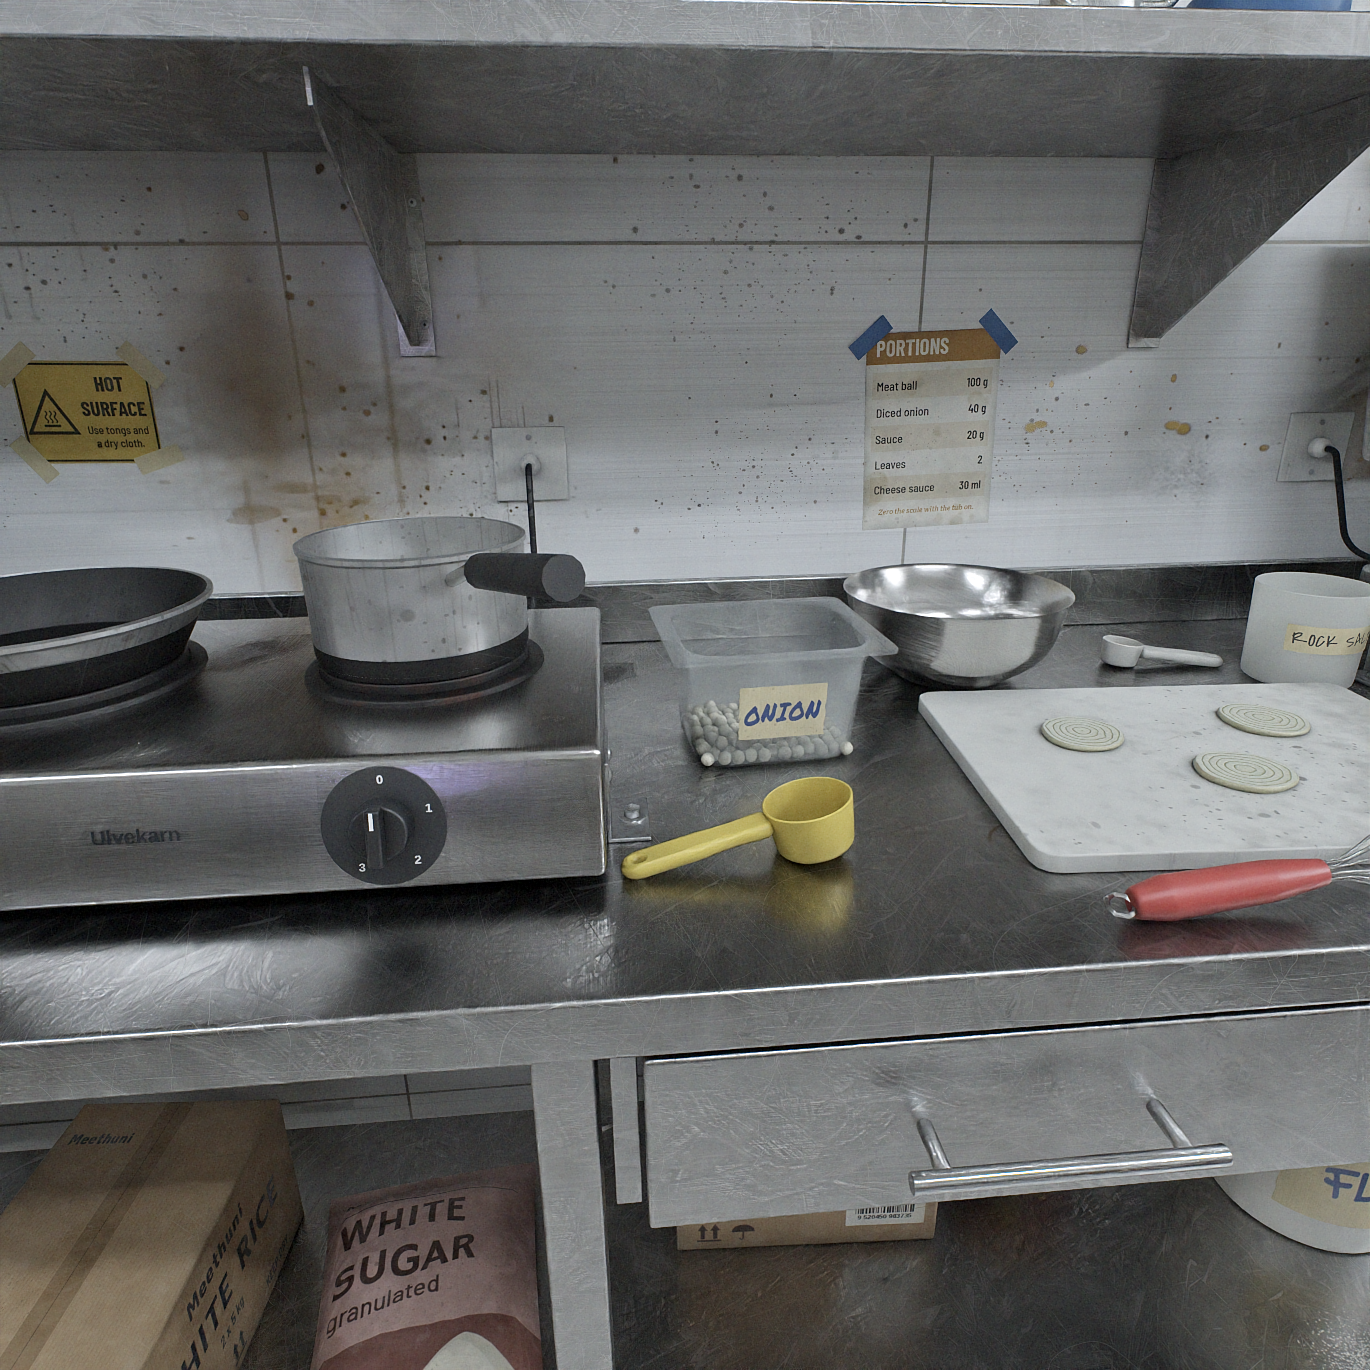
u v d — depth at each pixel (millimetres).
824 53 578
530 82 635
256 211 872
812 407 985
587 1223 567
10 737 563
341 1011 466
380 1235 980
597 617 800
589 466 984
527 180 884
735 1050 500
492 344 933
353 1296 915
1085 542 1068
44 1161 955
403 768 532
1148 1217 1079
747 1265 1028
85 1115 1011
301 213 876
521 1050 477
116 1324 794
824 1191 539
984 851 605
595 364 949
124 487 948
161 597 735
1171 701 815
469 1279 921
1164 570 1068
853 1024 492
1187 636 1037
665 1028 481
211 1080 465
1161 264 948
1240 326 997
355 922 538
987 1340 948
